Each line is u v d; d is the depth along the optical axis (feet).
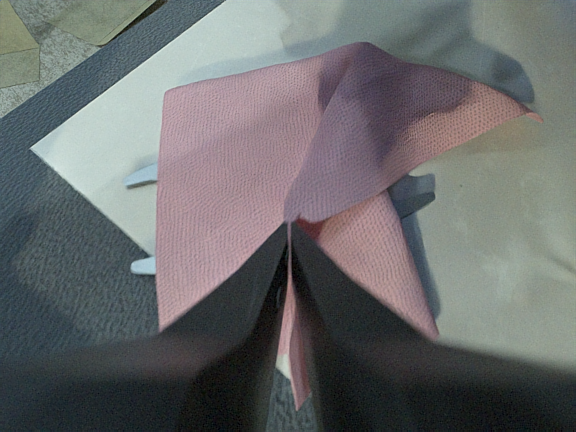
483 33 0.621
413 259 0.434
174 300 0.402
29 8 4.756
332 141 0.395
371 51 0.465
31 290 0.422
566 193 0.476
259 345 0.175
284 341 0.387
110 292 0.421
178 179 0.464
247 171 0.466
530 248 0.441
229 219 0.437
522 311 0.406
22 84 4.128
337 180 0.369
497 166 0.496
